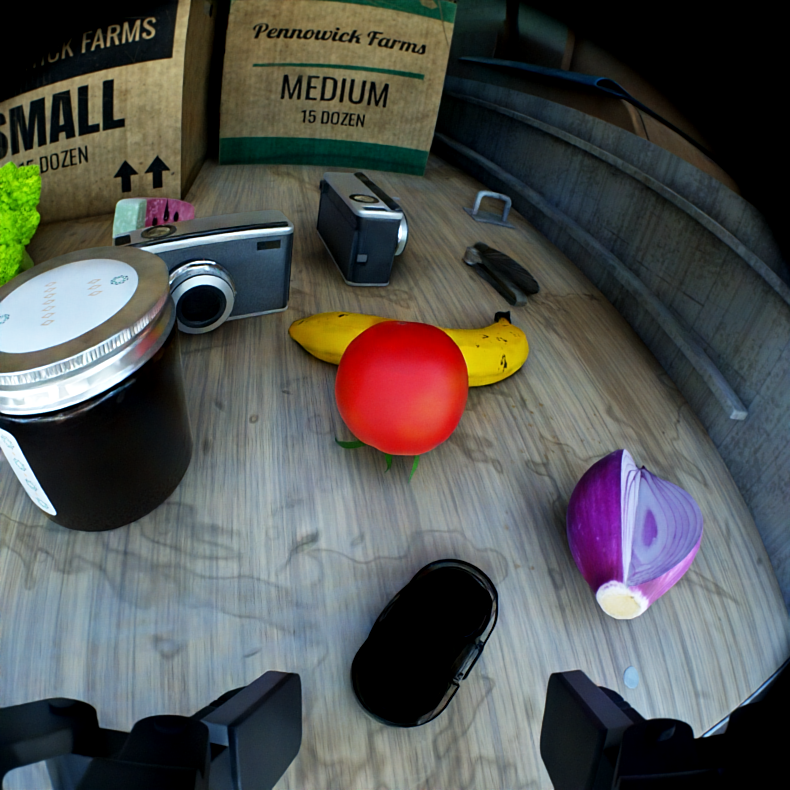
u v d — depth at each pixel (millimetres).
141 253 164
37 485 156
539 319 346
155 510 195
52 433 134
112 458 156
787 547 193
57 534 179
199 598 173
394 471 225
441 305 333
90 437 143
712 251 247
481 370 246
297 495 209
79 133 324
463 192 580
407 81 471
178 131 357
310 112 505
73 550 176
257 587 179
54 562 171
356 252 313
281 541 194
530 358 305
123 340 131
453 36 1342
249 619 170
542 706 155
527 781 133
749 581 199
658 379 326
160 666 152
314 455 225
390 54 432
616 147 326
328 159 571
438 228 448
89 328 128
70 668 143
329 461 224
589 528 164
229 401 242
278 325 291
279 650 164
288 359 269
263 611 173
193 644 160
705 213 240
